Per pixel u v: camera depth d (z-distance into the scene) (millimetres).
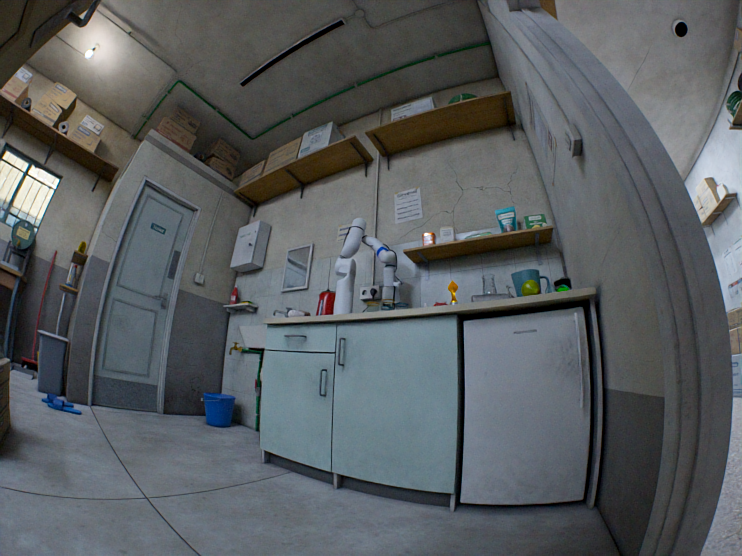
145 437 1104
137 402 1595
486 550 515
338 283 1443
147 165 1874
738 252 1838
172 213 2181
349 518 770
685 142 2401
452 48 1891
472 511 792
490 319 1030
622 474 470
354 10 1585
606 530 417
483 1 1231
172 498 612
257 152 3184
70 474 391
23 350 1137
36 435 435
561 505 680
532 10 767
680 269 353
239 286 2672
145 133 2535
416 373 1065
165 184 2061
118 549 231
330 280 2137
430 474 892
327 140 2284
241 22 1556
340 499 934
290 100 2472
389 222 2078
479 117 1849
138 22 1185
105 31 1080
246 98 2378
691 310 319
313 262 2282
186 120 2309
